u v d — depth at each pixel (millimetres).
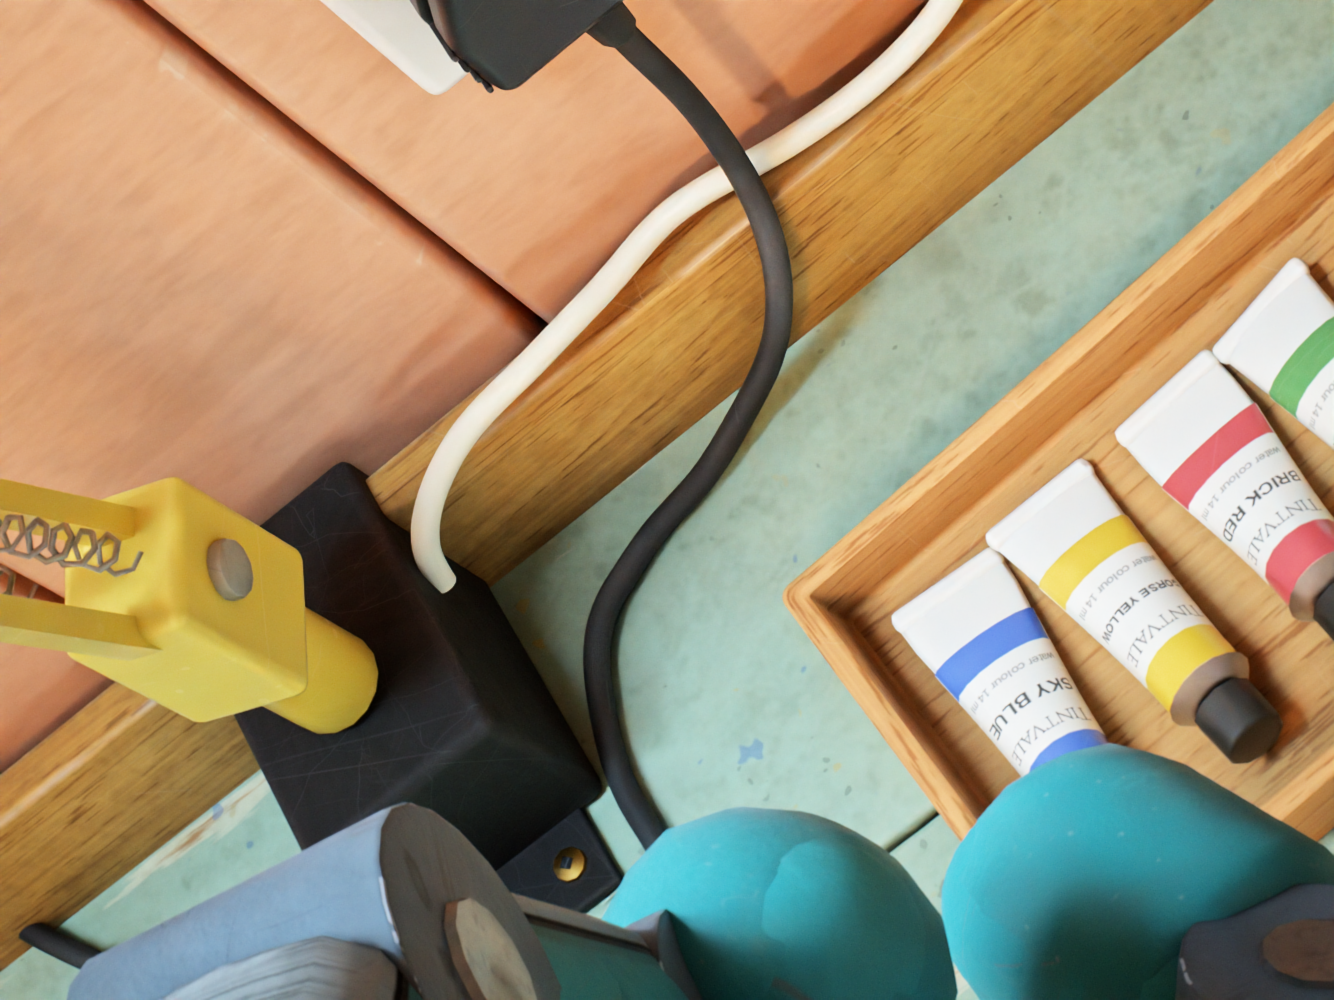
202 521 614
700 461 705
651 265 686
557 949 151
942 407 689
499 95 656
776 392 712
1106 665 637
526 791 670
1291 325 641
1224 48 695
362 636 672
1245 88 688
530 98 661
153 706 700
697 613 696
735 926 168
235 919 138
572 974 150
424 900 138
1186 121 692
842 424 700
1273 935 179
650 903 172
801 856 171
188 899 727
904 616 658
